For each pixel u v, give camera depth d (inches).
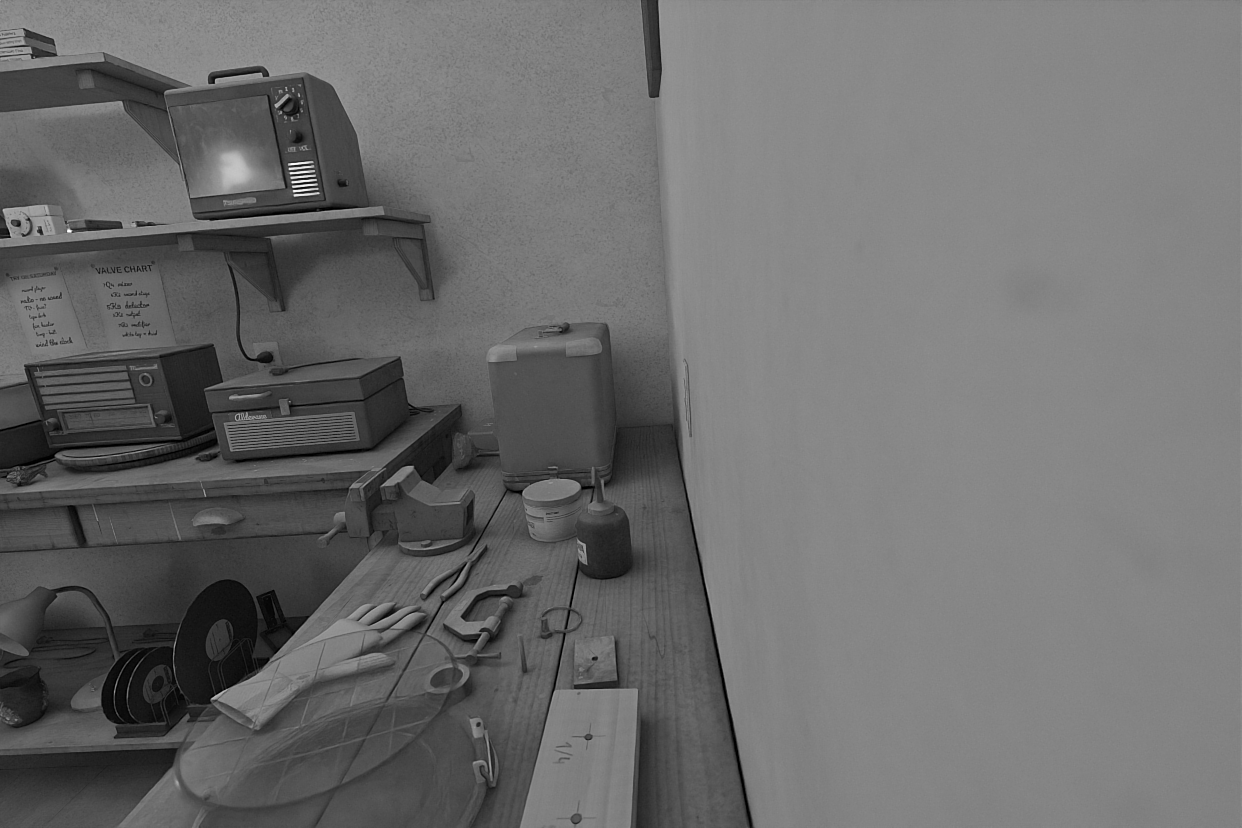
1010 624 4.38
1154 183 2.91
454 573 38.28
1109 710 3.45
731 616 22.64
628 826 18.65
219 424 51.11
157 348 58.26
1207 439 2.73
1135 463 3.14
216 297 67.09
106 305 67.66
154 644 72.67
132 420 54.32
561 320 66.51
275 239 65.34
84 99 59.71
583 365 47.78
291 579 75.50
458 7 59.31
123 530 50.56
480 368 68.12
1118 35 3.07
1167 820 3.09
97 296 67.44
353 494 40.65
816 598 9.88
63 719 60.83
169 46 60.98
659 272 64.91
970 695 5.03
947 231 4.90
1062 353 3.64
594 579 36.21
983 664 4.79
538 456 49.77
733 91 14.50
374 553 41.96
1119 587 3.31
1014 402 4.15
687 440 43.58
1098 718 3.54
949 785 5.53
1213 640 2.76
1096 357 3.37
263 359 66.95
